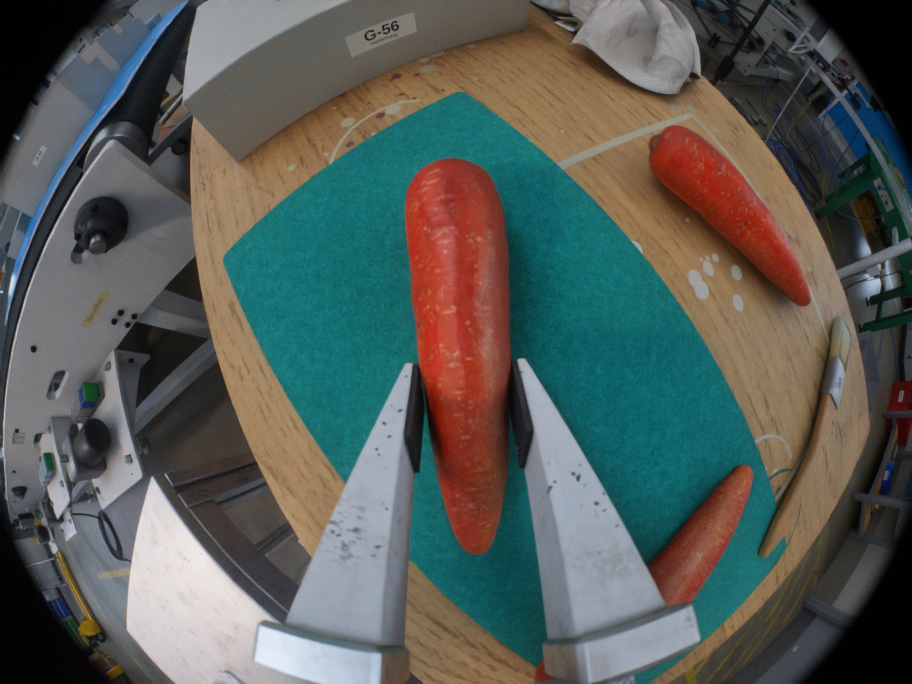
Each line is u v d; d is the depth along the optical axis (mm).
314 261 143
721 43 893
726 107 159
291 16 99
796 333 128
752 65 809
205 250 152
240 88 113
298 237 145
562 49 168
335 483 130
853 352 120
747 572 103
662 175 127
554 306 135
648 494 120
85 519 855
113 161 151
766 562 102
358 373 134
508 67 164
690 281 136
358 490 69
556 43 169
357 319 137
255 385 138
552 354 132
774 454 118
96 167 135
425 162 148
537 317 134
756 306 133
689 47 121
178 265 363
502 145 149
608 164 148
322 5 99
